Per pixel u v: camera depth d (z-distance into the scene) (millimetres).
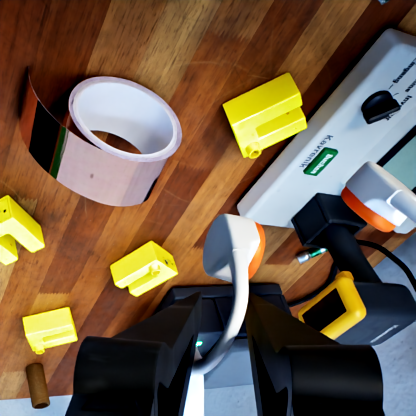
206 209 687
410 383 904
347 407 135
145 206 657
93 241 691
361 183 190
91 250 705
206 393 1416
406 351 911
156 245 723
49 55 468
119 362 143
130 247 718
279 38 503
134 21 459
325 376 135
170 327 176
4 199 593
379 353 955
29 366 929
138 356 143
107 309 836
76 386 144
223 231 196
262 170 649
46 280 739
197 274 808
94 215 651
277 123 560
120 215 661
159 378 146
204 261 208
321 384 135
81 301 801
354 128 577
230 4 465
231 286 845
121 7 447
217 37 488
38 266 709
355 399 134
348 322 568
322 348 140
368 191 187
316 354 138
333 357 137
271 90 535
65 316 797
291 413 137
